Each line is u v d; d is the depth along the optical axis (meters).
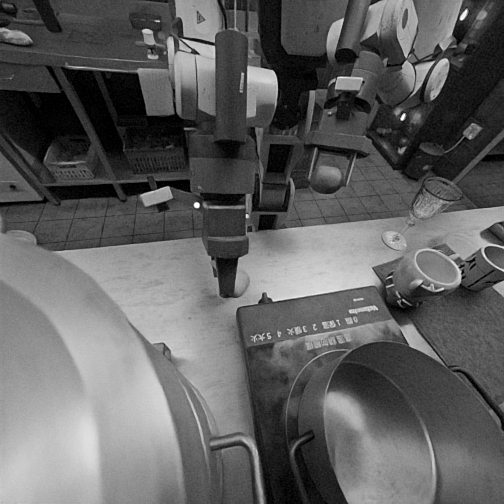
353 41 0.384
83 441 0.072
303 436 0.249
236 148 0.283
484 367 0.457
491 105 1.876
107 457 0.072
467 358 0.463
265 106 0.293
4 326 0.086
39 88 1.152
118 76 1.649
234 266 0.331
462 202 2.118
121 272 0.509
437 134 2.085
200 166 0.289
